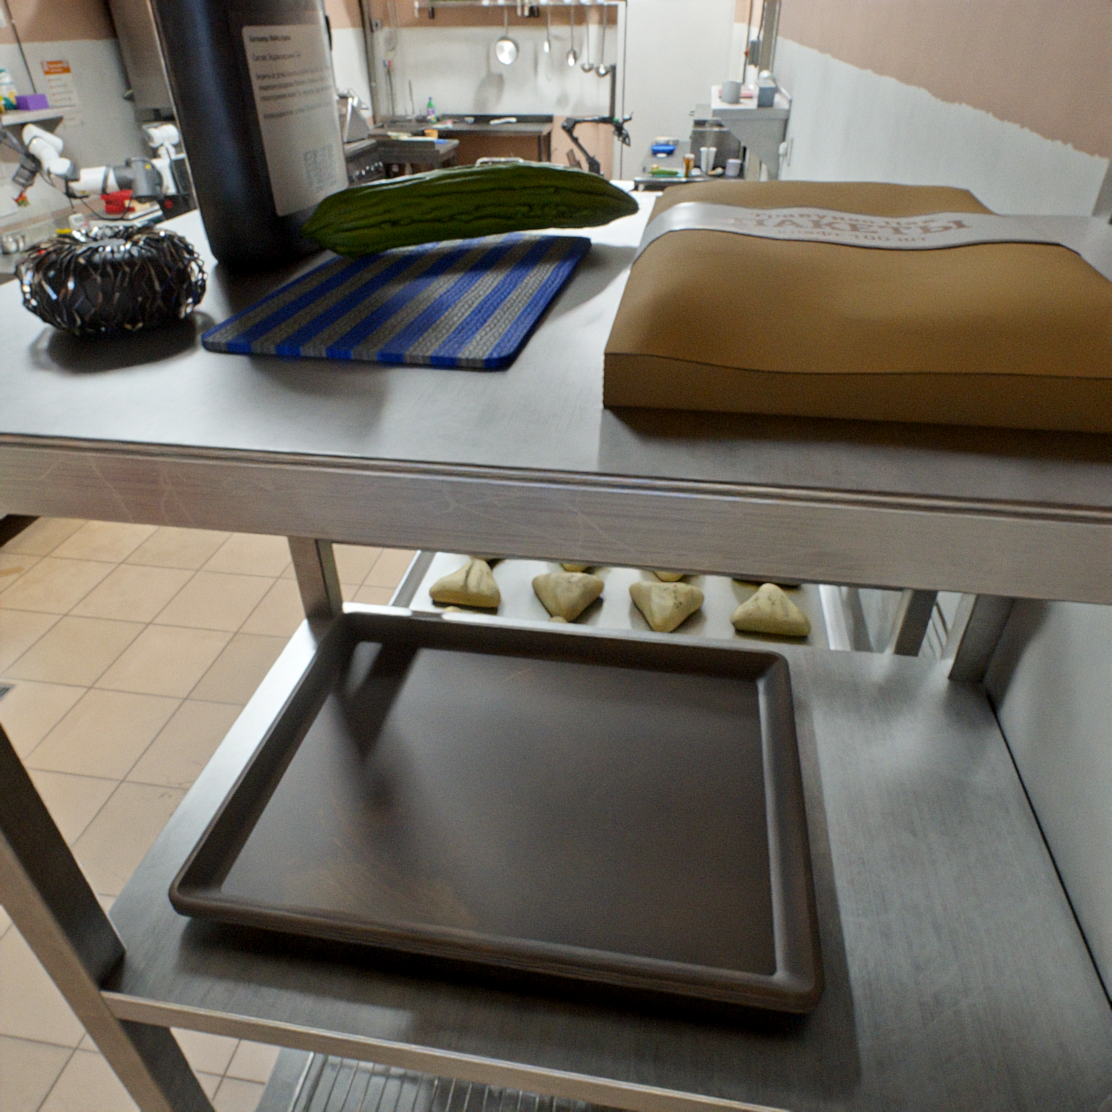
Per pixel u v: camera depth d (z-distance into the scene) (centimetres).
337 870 53.4
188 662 266.5
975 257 30.9
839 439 24.7
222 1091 159.9
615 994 47.3
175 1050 56.3
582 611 108.3
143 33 435.5
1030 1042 44.9
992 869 53.9
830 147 178.2
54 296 31.4
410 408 27.0
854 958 49.0
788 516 22.8
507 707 65.7
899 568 23.1
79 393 28.4
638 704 65.8
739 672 68.4
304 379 29.2
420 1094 76.3
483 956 46.9
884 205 40.0
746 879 52.5
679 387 26.2
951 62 94.2
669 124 636.5
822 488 22.2
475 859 53.9
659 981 45.2
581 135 800.3
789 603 104.3
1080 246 44.2
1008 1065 43.9
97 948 47.3
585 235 47.7
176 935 50.7
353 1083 77.2
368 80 800.4
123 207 406.6
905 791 59.4
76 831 211.5
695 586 112.7
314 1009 46.8
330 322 33.6
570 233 48.2
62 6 417.3
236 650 271.3
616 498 23.4
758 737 62.7
